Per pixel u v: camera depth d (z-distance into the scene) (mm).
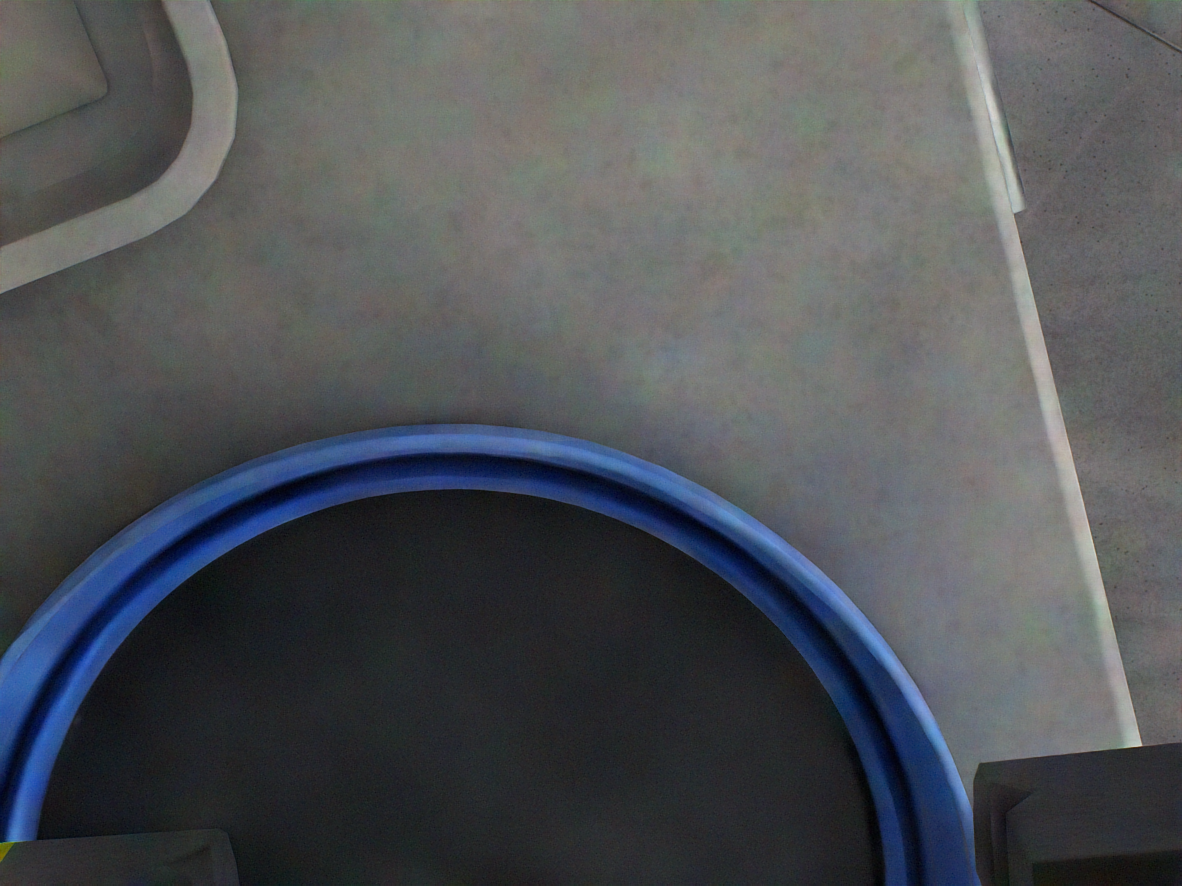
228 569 433
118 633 426
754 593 424
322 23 420
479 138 423
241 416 431
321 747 435
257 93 422
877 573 436
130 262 426
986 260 427
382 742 435
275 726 435
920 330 429
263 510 421
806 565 404
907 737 423
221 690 435
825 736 438
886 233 426
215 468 432
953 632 438
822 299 428
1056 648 438
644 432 432
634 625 434
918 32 421
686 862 440
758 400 431
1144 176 1323
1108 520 1353
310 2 419
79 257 408
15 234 417
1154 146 1320
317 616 433
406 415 431
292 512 422
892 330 429
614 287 427
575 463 415
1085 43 1311
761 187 425
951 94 422
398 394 430
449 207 425
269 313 428
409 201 425
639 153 424
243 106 422
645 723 436
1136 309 1334
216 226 425
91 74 415
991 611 437
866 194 425
